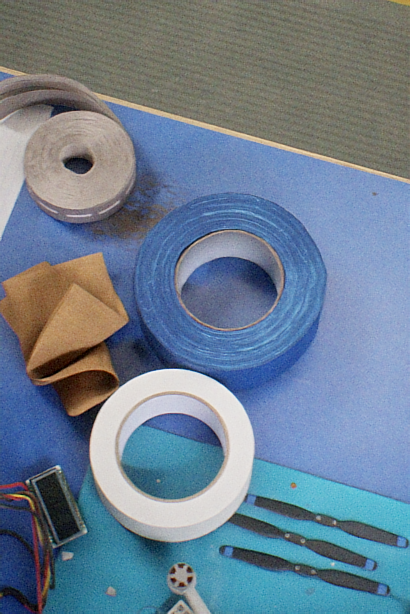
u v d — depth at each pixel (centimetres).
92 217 116.2
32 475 108.5
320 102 208.2
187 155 119.9
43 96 120.2
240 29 212.9
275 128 206.3
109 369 107.2
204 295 114.8
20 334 111.4
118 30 212.3
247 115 207.0
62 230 116.8
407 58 211.6
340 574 105.4
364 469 109.3
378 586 105.2
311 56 211.3
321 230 117.4
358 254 116.6
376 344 113.5
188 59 210.6
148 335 110.2
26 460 108.9
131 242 116.5
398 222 117.9
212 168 119.4
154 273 110.0
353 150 205.2
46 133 117.4
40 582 103.3
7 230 116.6
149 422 110.4
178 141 120.4
